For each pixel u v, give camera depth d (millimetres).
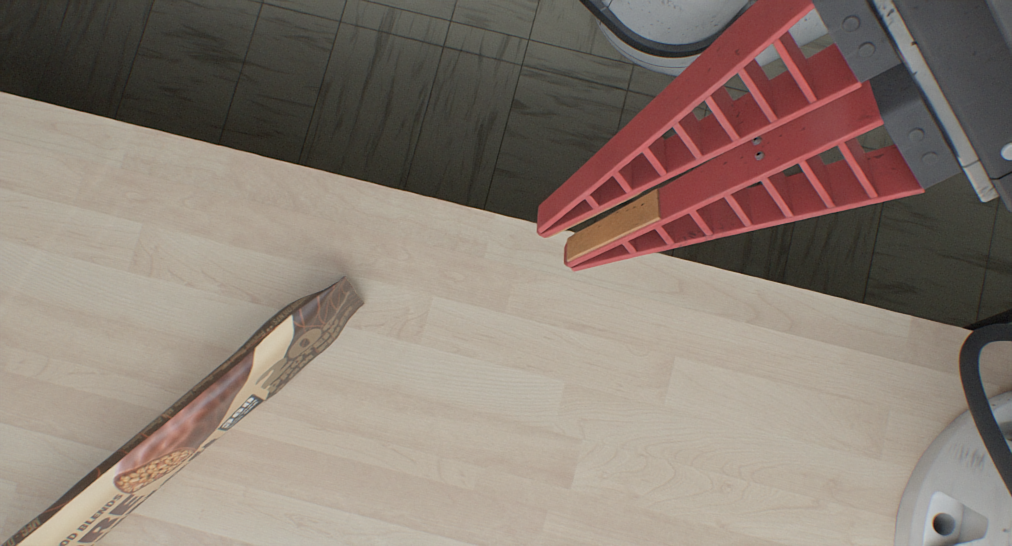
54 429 489
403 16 1403
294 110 1381
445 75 1390
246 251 503
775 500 485
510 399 492
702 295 500
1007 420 467
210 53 1394
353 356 495
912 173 348
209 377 435
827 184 355
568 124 1379
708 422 490
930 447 485
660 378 494
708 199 352
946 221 1360
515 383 493
